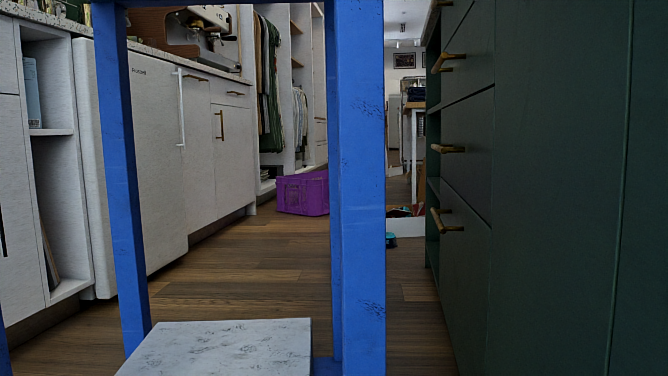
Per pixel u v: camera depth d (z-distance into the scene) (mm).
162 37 2120
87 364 1010
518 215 402
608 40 225
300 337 635
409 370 964
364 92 342
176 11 2100
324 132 5942
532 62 356
